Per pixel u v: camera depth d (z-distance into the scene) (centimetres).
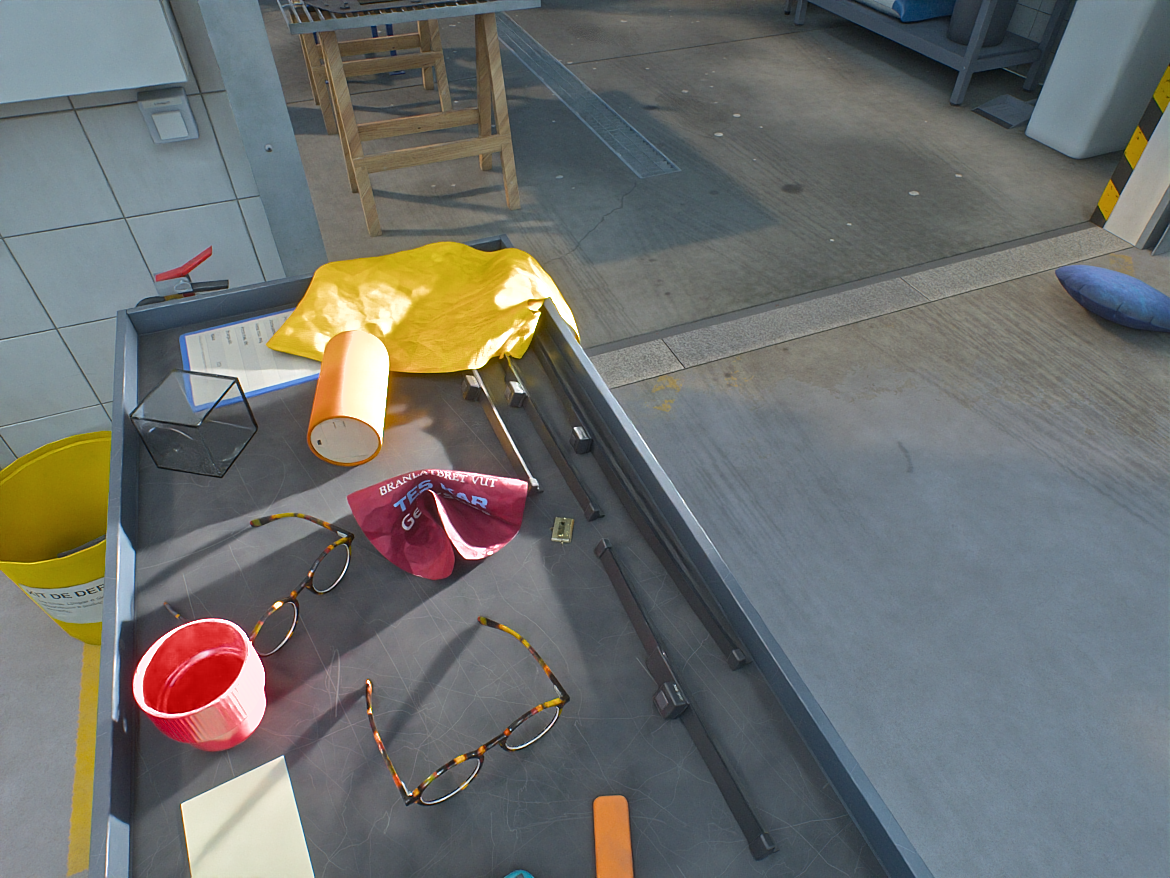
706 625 68.4
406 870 54.4
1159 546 183.4
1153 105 265.0
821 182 320.4
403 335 98.2
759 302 256.7
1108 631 166.7
